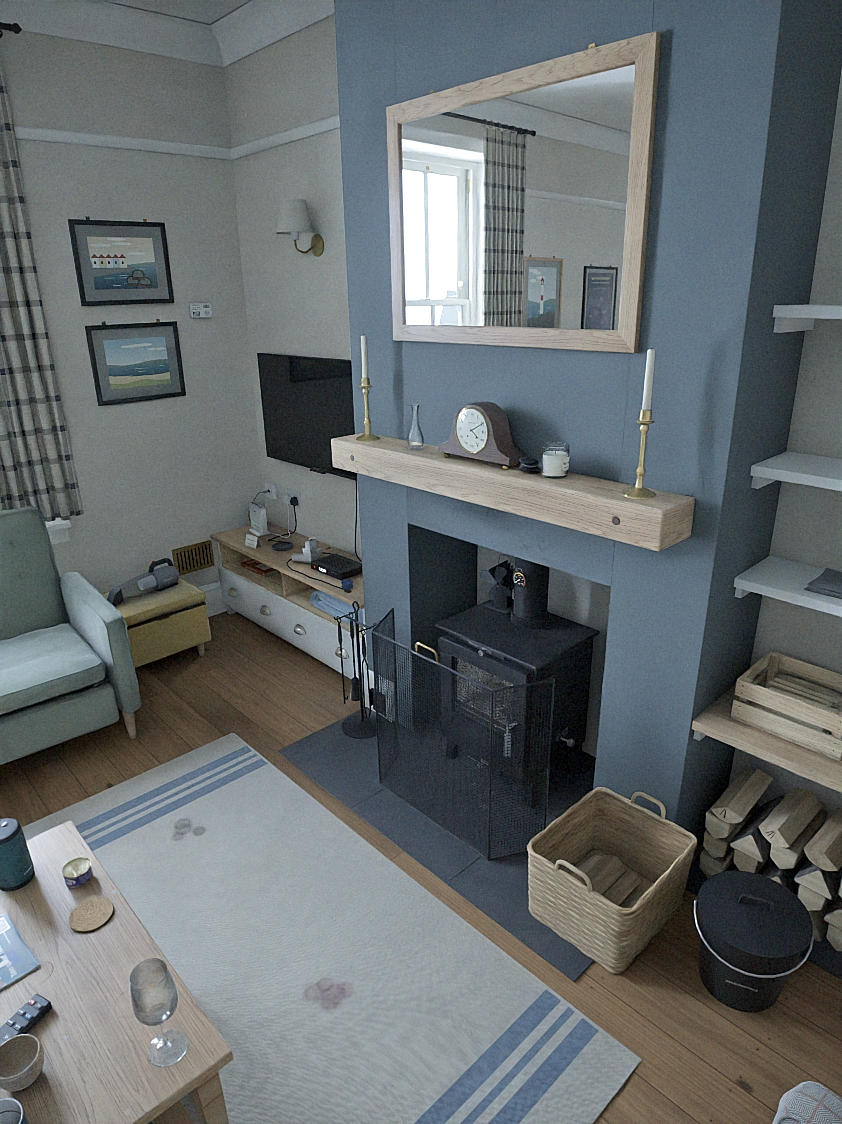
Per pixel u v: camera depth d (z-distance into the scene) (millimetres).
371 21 2151
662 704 2049
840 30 1584
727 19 1446
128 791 2665
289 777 2750
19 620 3080
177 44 3215
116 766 2820
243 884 2233
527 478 2001
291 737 3001
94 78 3038
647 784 2168
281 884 2233
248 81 3301
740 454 1760
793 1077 1631
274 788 2679
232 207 3636
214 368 3802
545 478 1999
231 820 2514
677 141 1595
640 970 1925
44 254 3092
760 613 2172
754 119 1466
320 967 1947
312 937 2042
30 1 2749
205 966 1950
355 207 2429
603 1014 1806
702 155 1564
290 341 3611
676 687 1999
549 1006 1825
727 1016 1787
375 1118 1568
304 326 3490
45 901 1647
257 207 3515
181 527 3906
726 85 1486
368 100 2251
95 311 3306
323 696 3308
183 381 3678
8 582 3035
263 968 1944
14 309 3010
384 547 2827
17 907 1629
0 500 3119
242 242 3693
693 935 2029
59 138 2998
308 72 2987
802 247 1720
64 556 3498
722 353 1656
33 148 2951
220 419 3904
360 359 2627
